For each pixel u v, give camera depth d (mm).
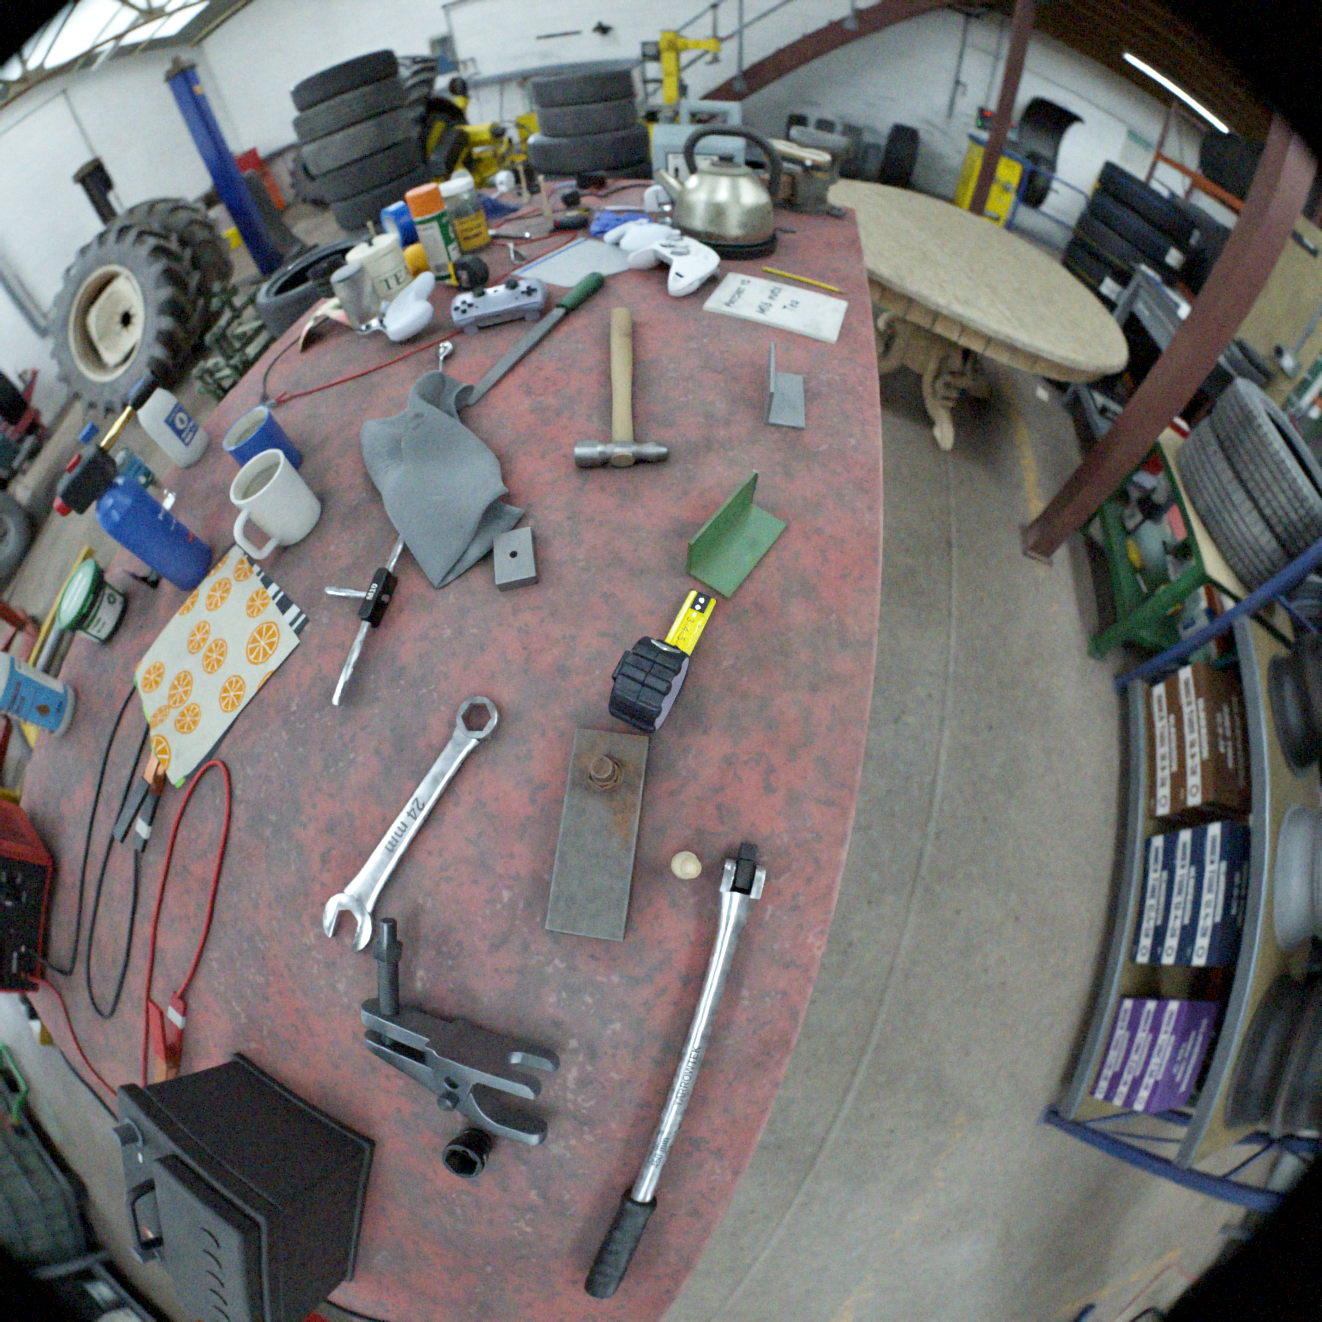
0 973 217
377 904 367
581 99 1399
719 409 555
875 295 1099
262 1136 212
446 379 556
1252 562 626
